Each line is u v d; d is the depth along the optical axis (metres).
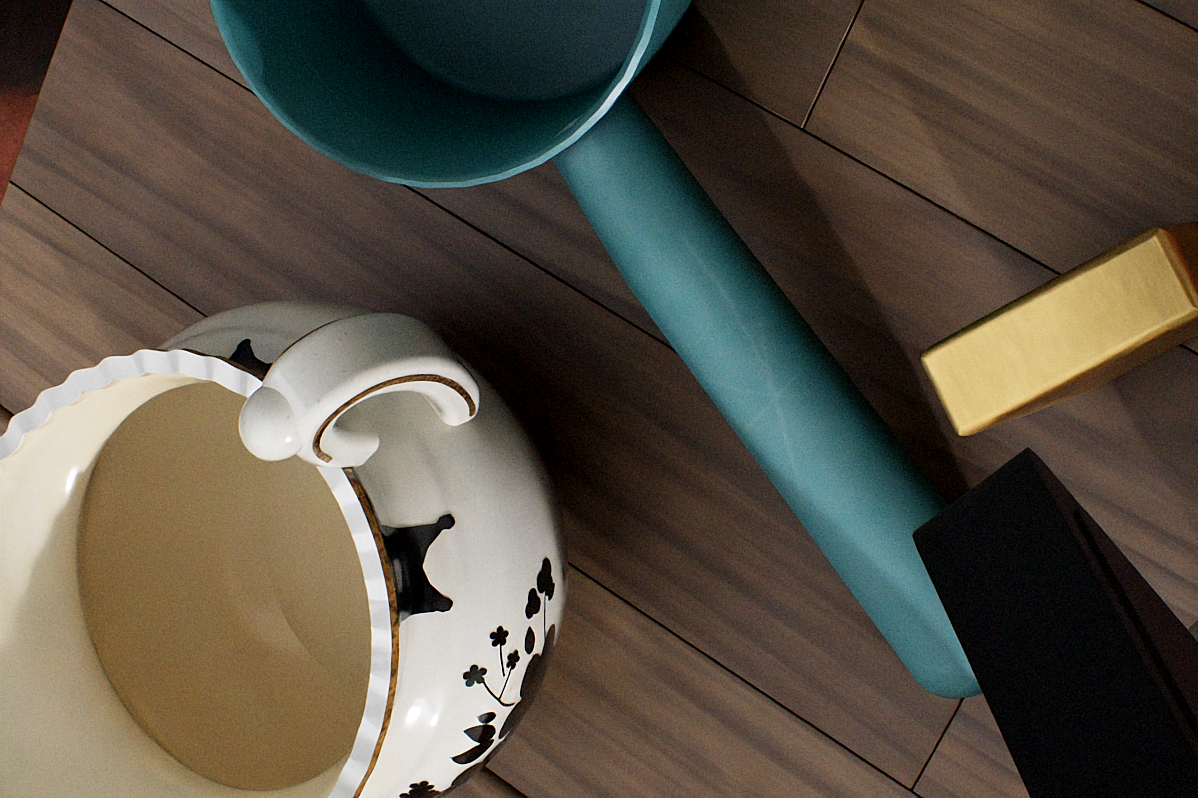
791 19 0.344
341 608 0.389
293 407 0.291
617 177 0.318
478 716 0.334
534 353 0.373
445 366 0.308
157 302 0.412
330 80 0.344
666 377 0.362
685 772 0.368
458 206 0.377
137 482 0.379
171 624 0.386
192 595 0.390
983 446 0.337
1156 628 0.056
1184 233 0.271
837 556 0.324
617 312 0.365
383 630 0.312
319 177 0.391
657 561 0.366
